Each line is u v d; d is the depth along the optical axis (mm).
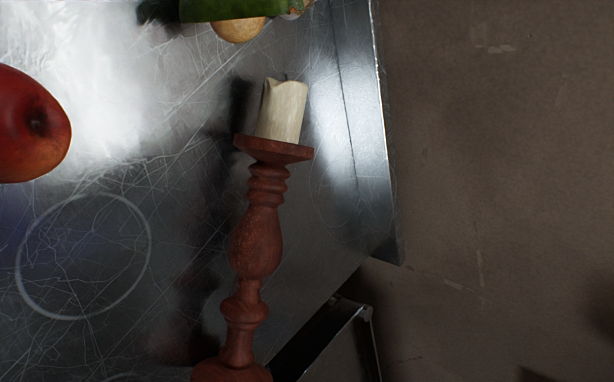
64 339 324
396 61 492
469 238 553
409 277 664
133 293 360
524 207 483
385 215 573
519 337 584
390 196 550
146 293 369
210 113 381
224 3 283
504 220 508
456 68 452
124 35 313
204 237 403
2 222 279
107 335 350
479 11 410
